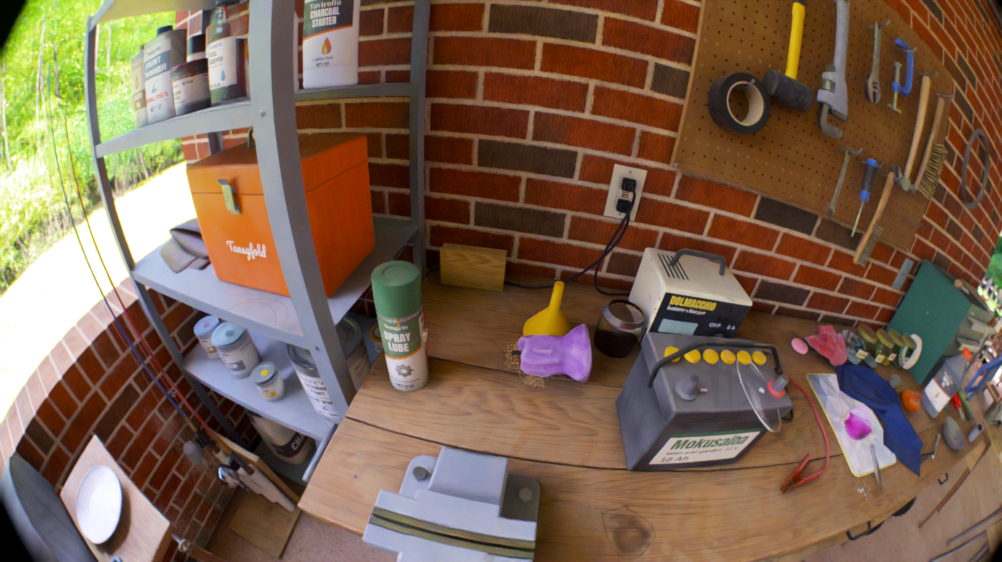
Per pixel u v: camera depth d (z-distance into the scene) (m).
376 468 0.367
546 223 0.726
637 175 0.635
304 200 0.331
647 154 0.613
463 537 0.219
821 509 0.293
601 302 0.735
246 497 0.842
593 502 0.358
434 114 0.627
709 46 0.458
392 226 0.734
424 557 0.199
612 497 0.364
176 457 0.605
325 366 0.441
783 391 0.327
